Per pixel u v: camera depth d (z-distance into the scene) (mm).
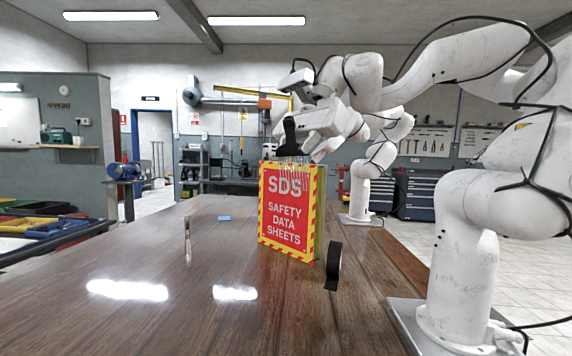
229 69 4702
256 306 500
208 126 4889
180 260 694
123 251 740
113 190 2823
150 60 4789
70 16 3722
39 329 417
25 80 2610
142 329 426
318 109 479
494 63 440
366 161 1052
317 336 424
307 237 695
